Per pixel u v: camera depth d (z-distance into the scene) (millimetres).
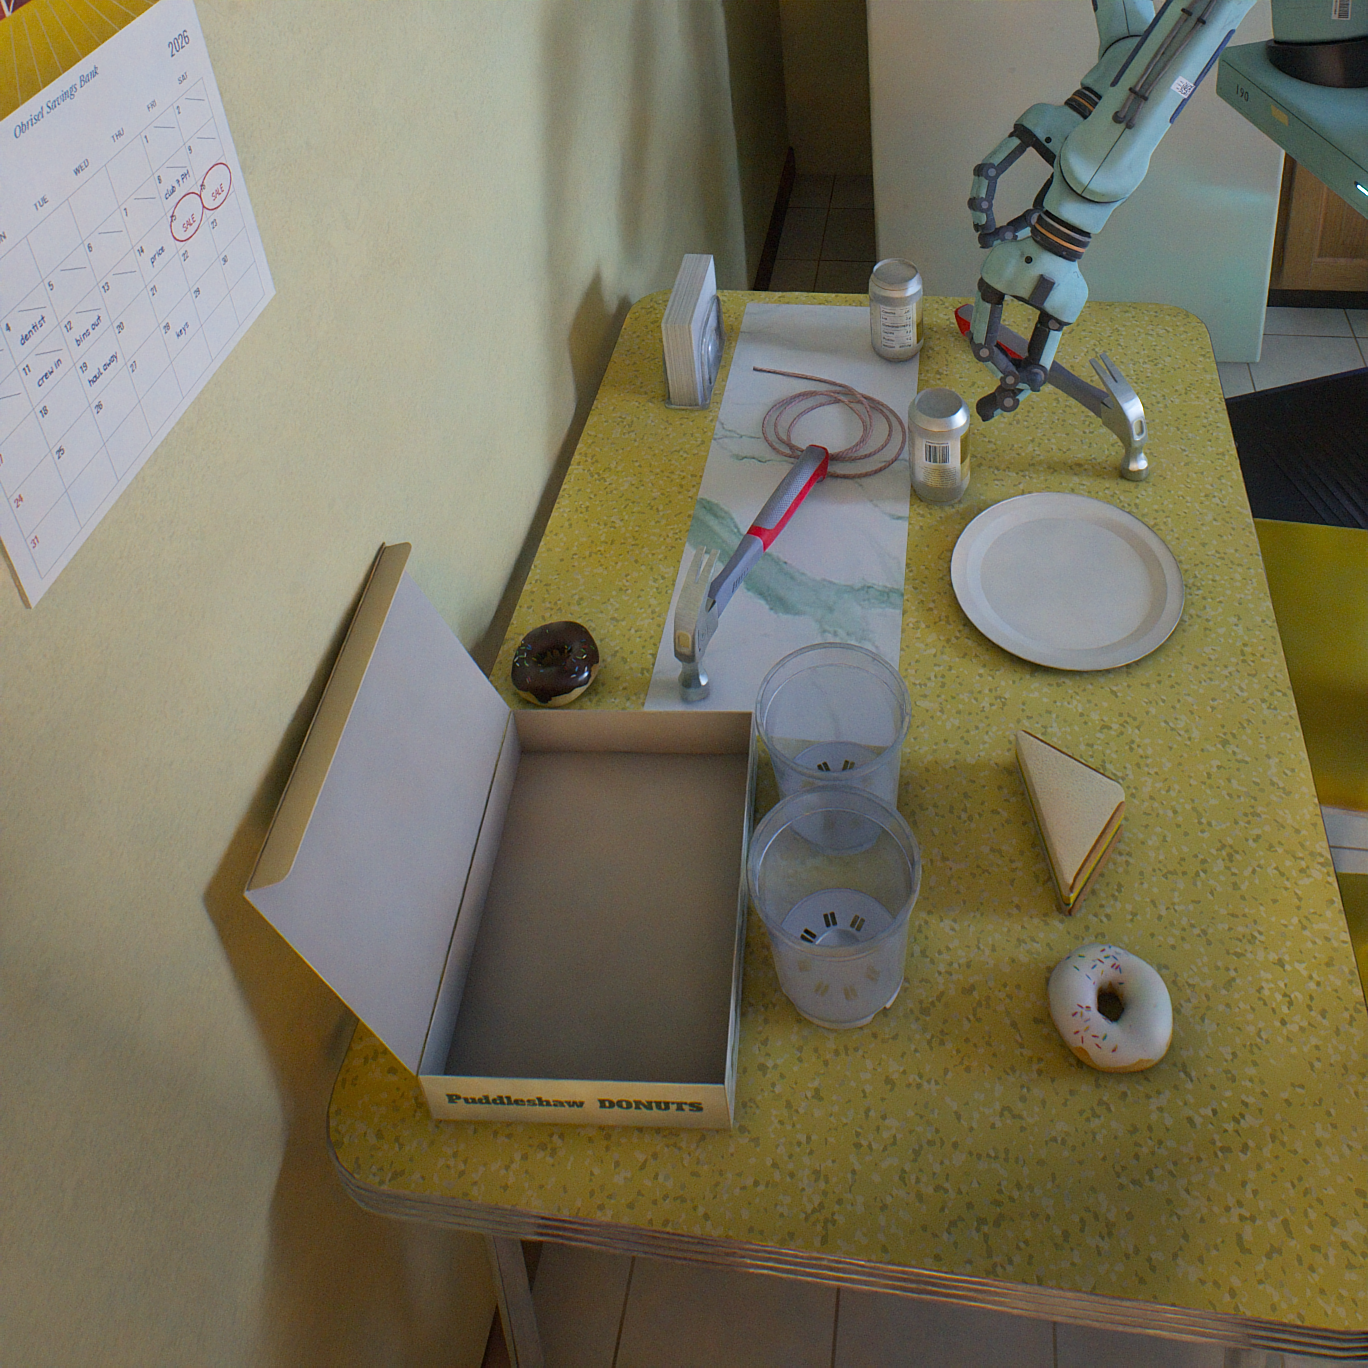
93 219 762
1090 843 1089
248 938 934
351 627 1062
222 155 892
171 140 835
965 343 1733
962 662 1304
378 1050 1032
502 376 1426
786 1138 960
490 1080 957
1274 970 1036
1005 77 2505
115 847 790
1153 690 1262
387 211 1148
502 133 1423
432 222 1243
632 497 1533
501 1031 1036
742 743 1225
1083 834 1096
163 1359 838
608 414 1662
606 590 1415
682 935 1091
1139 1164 931
